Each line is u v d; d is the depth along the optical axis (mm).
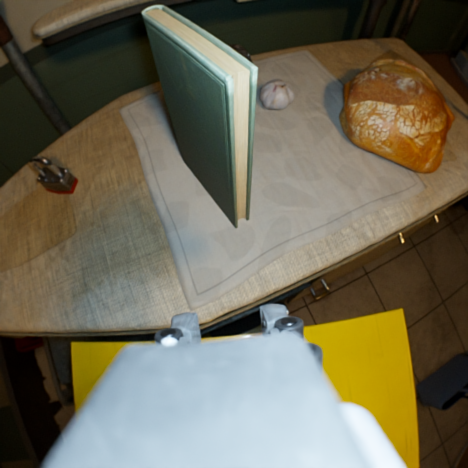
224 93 151
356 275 1249
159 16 173
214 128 198
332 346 307
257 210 341
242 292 308
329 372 296
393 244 774
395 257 1282
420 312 1182
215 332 1002
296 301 1208
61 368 538
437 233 1329
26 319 288
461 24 669
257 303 327
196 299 303
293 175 360
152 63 520
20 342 1082
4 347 1081
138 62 502
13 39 284
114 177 360
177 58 173
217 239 328
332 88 425
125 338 571
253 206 343
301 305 1202
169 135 383
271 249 324
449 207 1388
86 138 387
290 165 365
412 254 1286
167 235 329
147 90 422
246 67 144
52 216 338
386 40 504
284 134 385
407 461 248
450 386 890
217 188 294
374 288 1229
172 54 175
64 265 315
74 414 996
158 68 221
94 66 459
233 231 332
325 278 671
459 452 903
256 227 333
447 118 313
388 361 298
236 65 146
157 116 397
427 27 663
